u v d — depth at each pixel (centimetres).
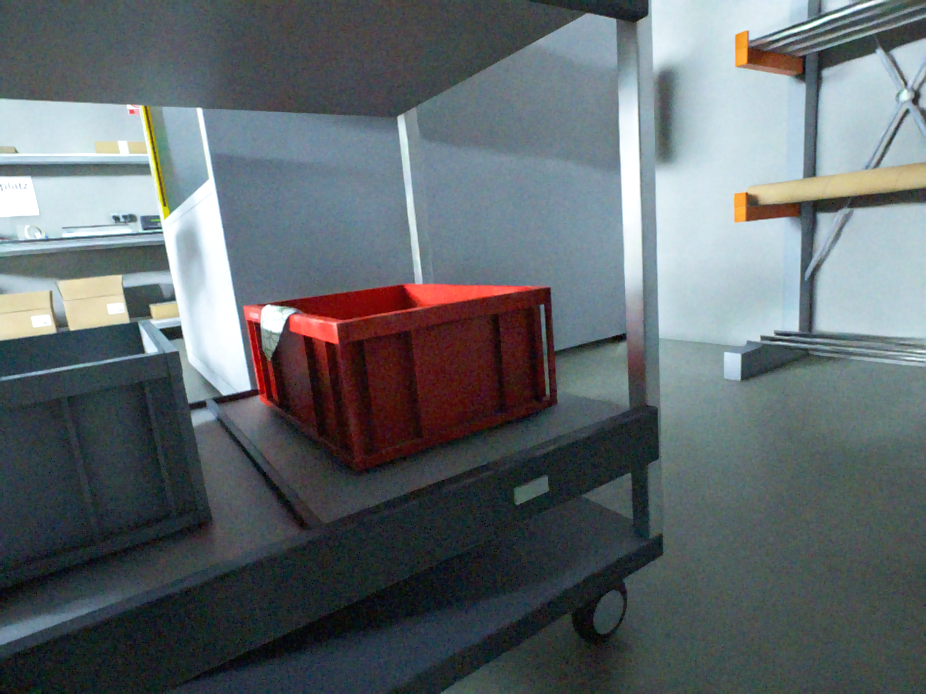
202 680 55.7
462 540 52.1
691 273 251.0
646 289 66.2
